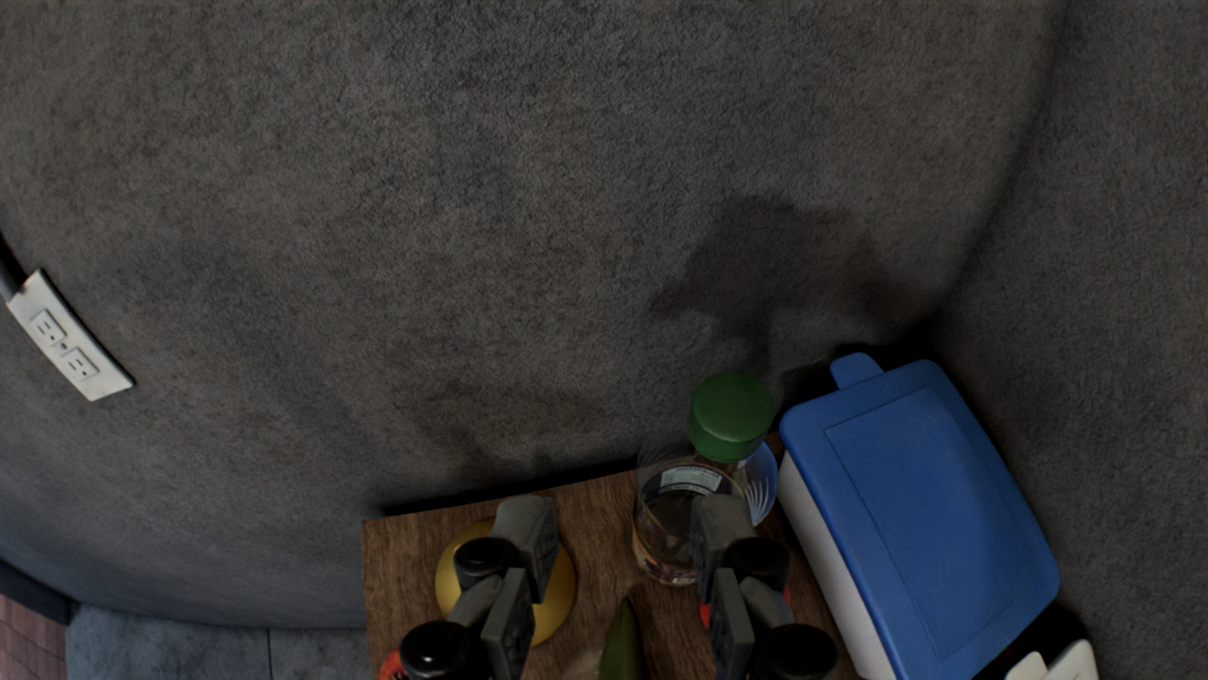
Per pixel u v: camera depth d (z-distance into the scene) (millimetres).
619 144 187
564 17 137
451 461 364
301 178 155
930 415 302
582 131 178
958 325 351
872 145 212
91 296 140
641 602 335
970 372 344
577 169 193
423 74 141
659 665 301
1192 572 86
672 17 145
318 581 585
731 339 324
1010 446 300
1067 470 233
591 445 397
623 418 373
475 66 145
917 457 281
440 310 236
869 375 332
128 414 213
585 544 368
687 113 181
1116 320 179
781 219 243
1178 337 124
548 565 99
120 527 337
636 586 344
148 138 107
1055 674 155
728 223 238
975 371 337
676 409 384
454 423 322
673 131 188
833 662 51
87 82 68
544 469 413
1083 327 211
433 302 231
